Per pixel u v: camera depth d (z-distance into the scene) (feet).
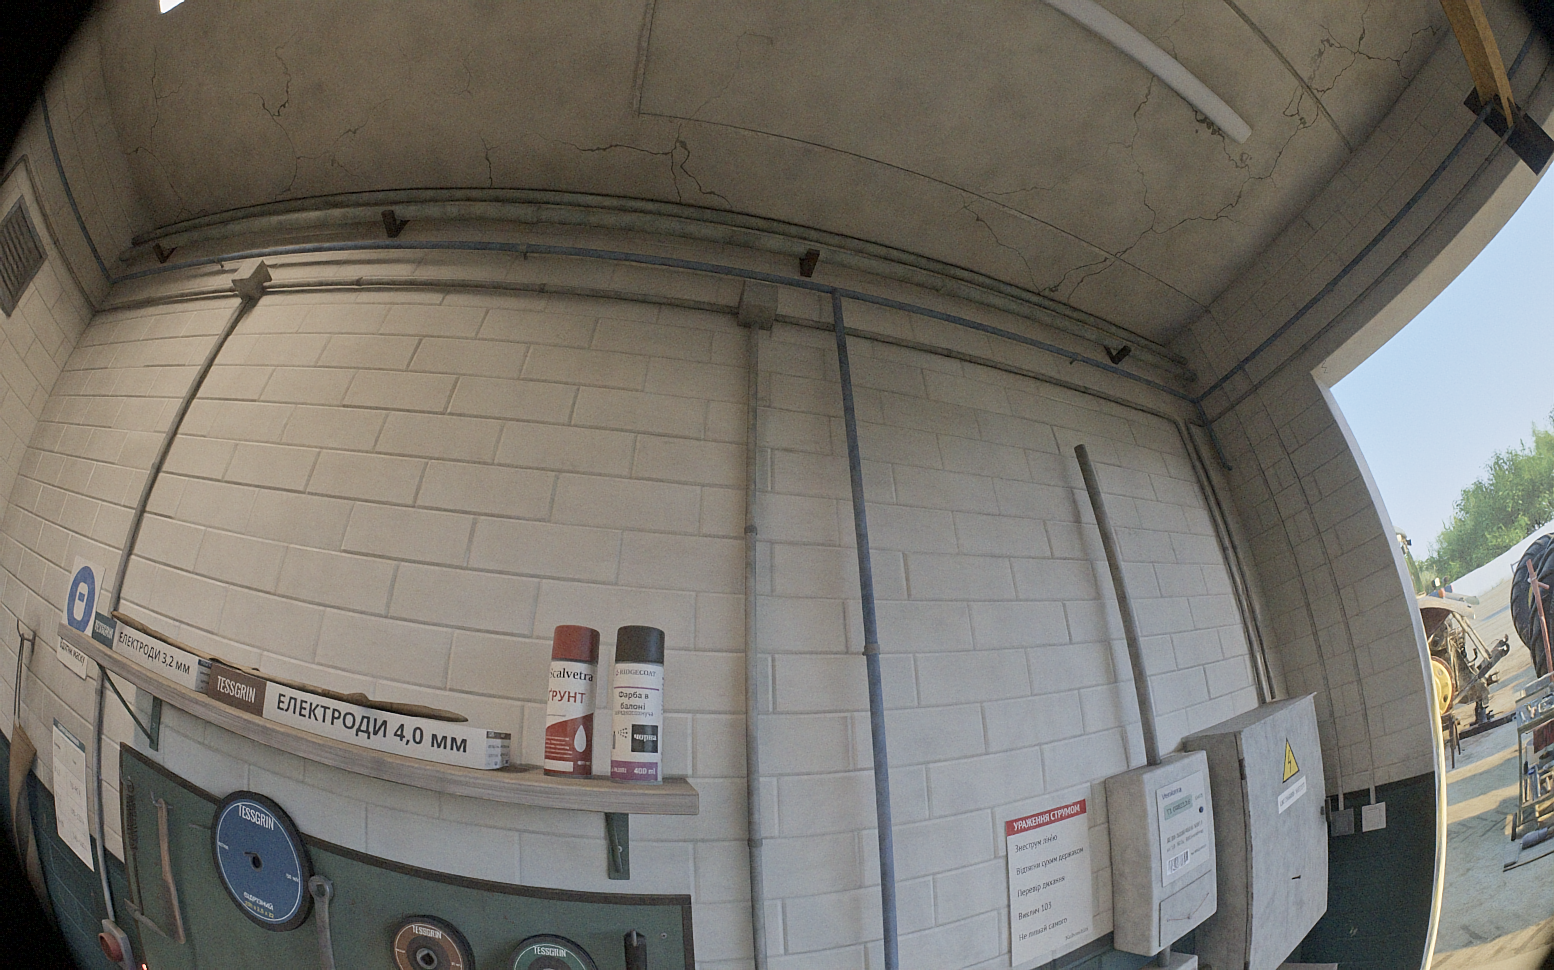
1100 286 5.123
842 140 3.728
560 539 2.590
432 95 2.721
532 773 1.742
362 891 1.341
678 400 3.228
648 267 3.749
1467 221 1.532
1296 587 3.940
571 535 2.620
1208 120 3.047
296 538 2.042
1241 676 3.638
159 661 1.023
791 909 2.034
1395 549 2.948
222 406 2.095
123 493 1.462
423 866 1.598
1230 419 4.977
